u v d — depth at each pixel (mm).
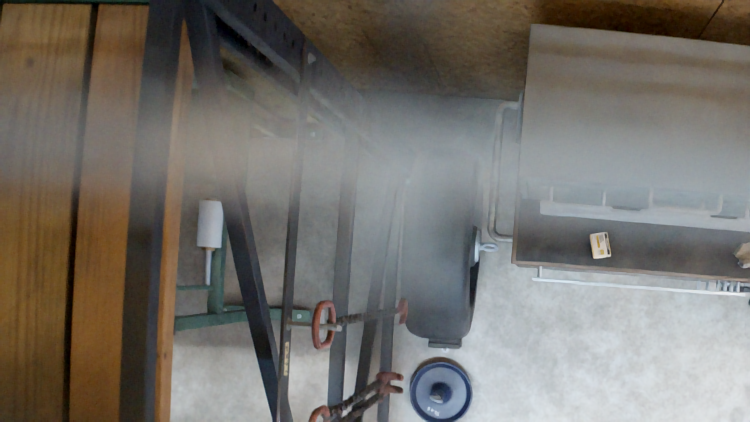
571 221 2139
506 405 3079
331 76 1655
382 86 80
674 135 1686
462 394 3023
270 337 1472
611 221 2148
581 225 2142
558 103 1664
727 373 3142
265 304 1431
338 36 2288
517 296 3066
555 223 2136
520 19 2056
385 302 80
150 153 61
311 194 2988
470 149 63
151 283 968
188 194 2949
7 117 60
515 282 3063
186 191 2948
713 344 3133
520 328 3072
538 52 1656
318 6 2018
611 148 64
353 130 62
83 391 1152
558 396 3093
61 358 1147
